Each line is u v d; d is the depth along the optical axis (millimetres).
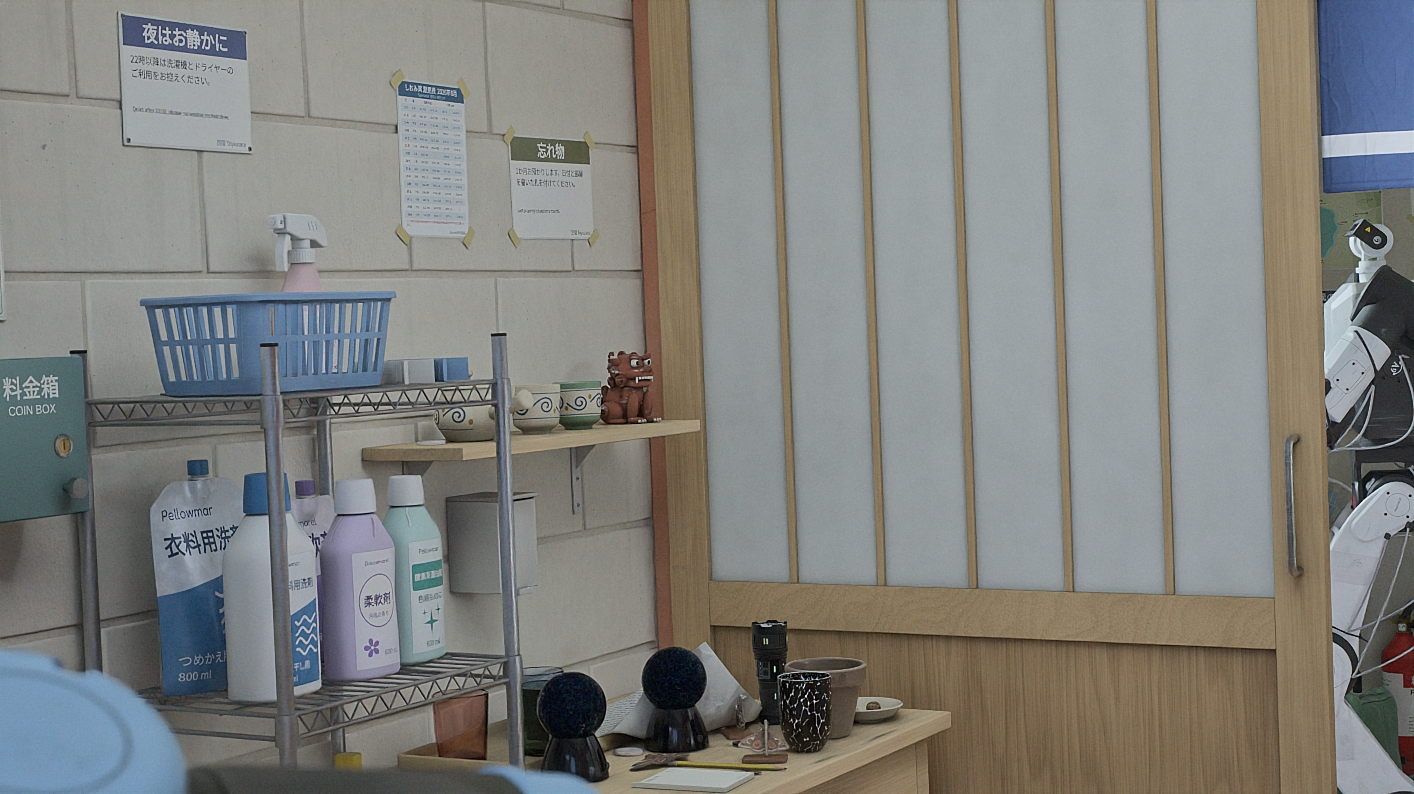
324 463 2820
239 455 2718
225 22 2709
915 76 3248
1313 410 2960
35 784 386
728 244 3424
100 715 411
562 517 3325
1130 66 3080
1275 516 2994
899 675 3308
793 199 3362
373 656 2544
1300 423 2970
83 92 2507
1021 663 3206
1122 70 3086
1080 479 3148
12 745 394
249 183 2742
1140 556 3108
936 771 3285
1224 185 3020
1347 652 4252
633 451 3500
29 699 407
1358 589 4265
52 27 2468
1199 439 3056
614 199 3464
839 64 3311
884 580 3308
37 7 2450
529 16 3271
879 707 3141
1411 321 4016
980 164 3202
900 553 3300
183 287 2639
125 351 2556
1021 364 3186
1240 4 2996
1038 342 3170
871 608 3315
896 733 3034
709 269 3444
